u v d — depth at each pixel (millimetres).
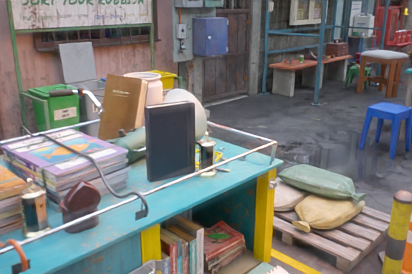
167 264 1127
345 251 2289
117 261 912
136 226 920
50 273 777
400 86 6993
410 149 4093
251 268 1359
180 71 5117
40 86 3889
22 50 3697
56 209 971
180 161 1165
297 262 2335
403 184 3324
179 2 4335
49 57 3889
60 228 760
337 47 7012
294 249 2456
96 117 3741
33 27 3533
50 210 984
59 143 1108
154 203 1022
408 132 3982
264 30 6139
